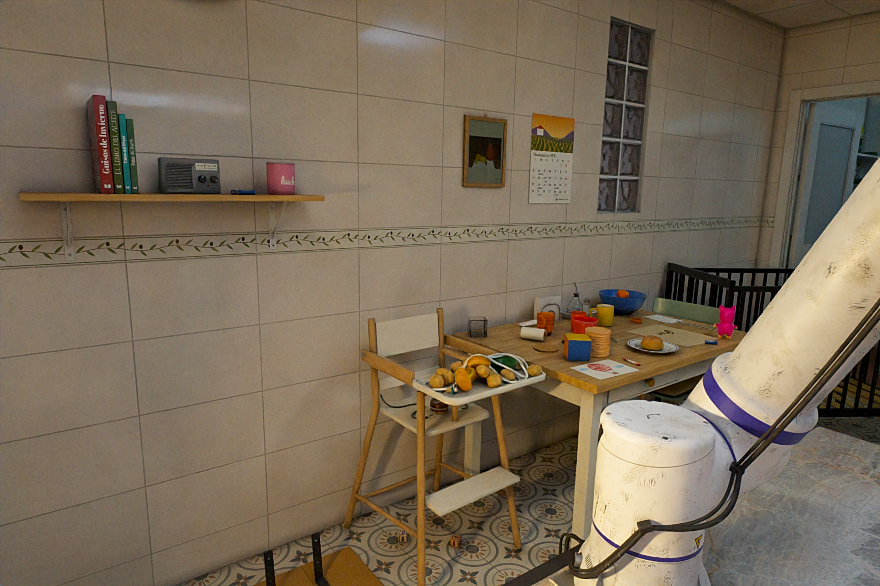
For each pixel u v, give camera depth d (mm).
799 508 1104
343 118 2040
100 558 1784
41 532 1674
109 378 1717
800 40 3844
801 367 743
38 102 1507
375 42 2068
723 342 2424
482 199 2499
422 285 2376
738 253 4023
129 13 1598
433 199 2338
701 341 2428
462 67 2319
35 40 1482
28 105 1495
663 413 819
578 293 2797
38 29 1482
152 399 1801
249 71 1818
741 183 3885
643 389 2136
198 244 1809
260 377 2008
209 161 1685
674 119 3284
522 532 2282
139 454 1804
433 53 2225
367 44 2050
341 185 2078
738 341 2445
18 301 1550
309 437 2167
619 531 778
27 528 1650
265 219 1927
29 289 1561
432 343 2274
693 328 2663
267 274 1963
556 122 2699
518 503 2492
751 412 786
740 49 3597
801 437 799
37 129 1515
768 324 776
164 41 1661
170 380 1825
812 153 3992
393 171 2201
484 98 2414
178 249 1776
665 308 3019
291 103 1917
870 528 1042
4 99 1464
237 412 1978
